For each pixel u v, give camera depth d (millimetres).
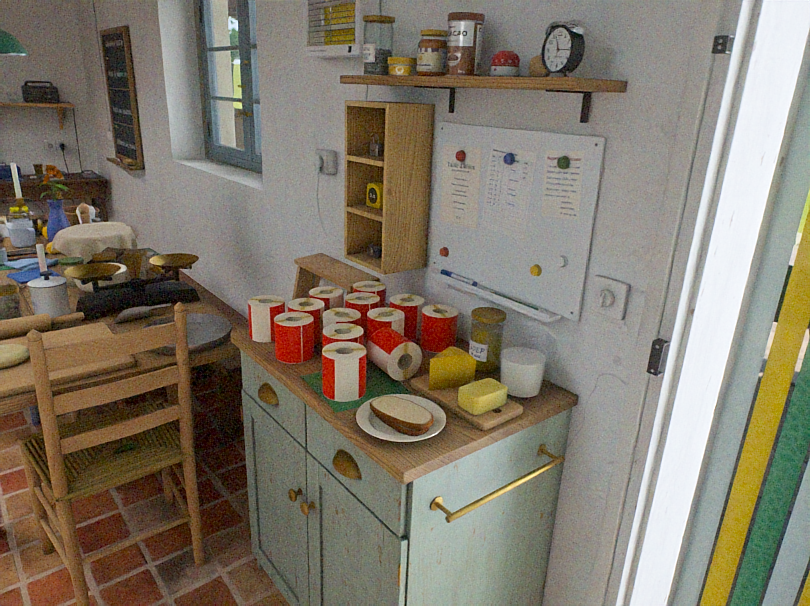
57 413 1515
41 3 4494
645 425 1277
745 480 1459
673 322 1183
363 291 1745
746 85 1047
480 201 1530
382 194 1726
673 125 1118
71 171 4941
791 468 1370
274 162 2440
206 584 1905
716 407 1463
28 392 1513
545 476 1438
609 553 1405
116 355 1537
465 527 1287
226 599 1852
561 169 1315
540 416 1321
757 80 1095
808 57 1202
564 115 1303
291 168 2338
